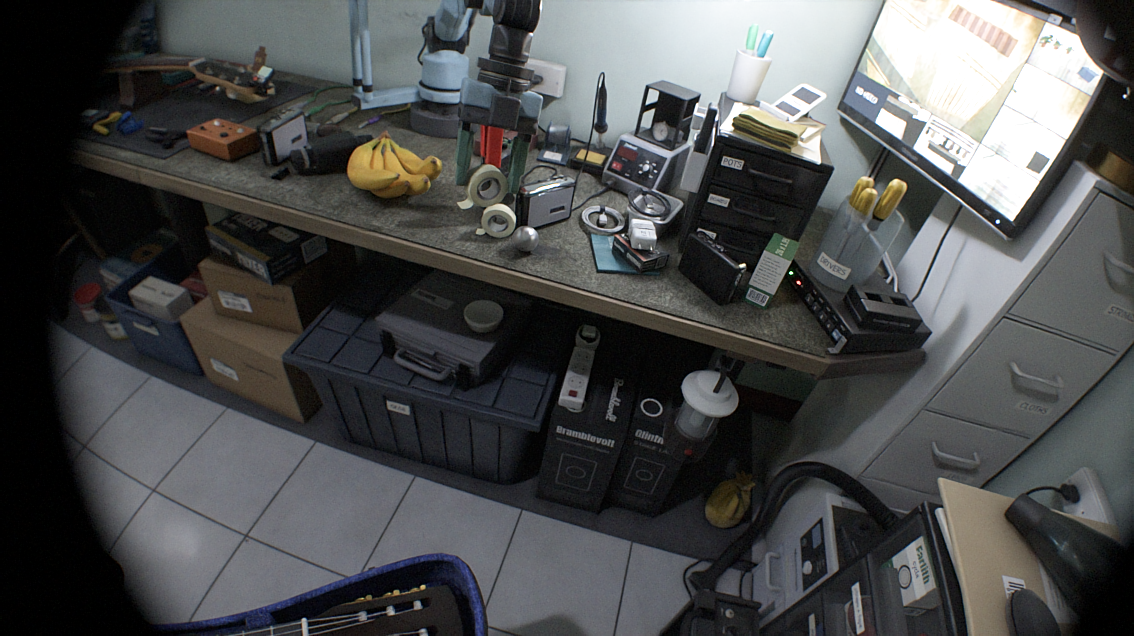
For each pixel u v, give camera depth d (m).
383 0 1.120
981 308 0.753
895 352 0.820
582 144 1.228
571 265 0.821
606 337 1.303
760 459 1.574
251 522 1.107
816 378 0.786
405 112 1.182
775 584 1.098
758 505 1.441
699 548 1.300
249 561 1.038
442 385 1.102
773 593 1.092
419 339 1.075
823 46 1.010
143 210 1.662
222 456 1.213
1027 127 0.647
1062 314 0.686
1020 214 0.663
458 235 0.824
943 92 0.791
